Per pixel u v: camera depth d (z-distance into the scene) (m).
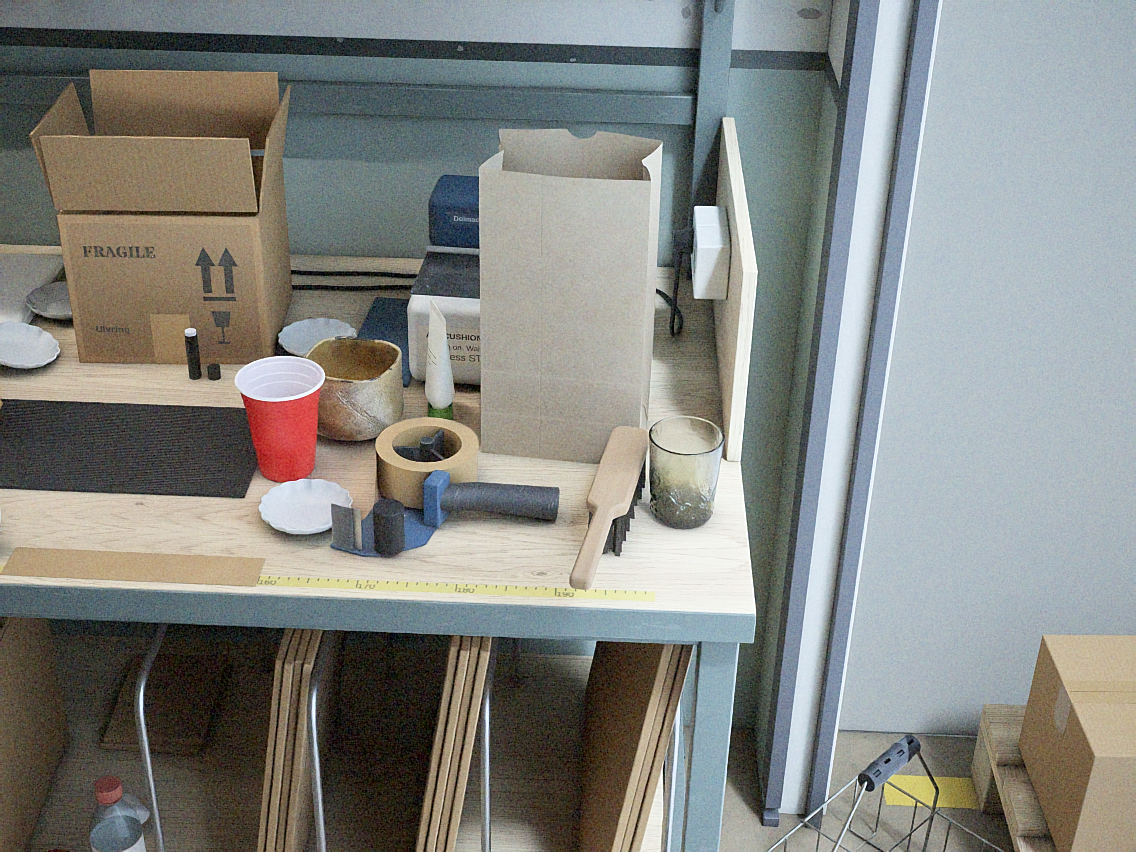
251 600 1.577
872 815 2.519
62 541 1.646
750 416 2.375
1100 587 2.510
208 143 1.808
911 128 1.896
